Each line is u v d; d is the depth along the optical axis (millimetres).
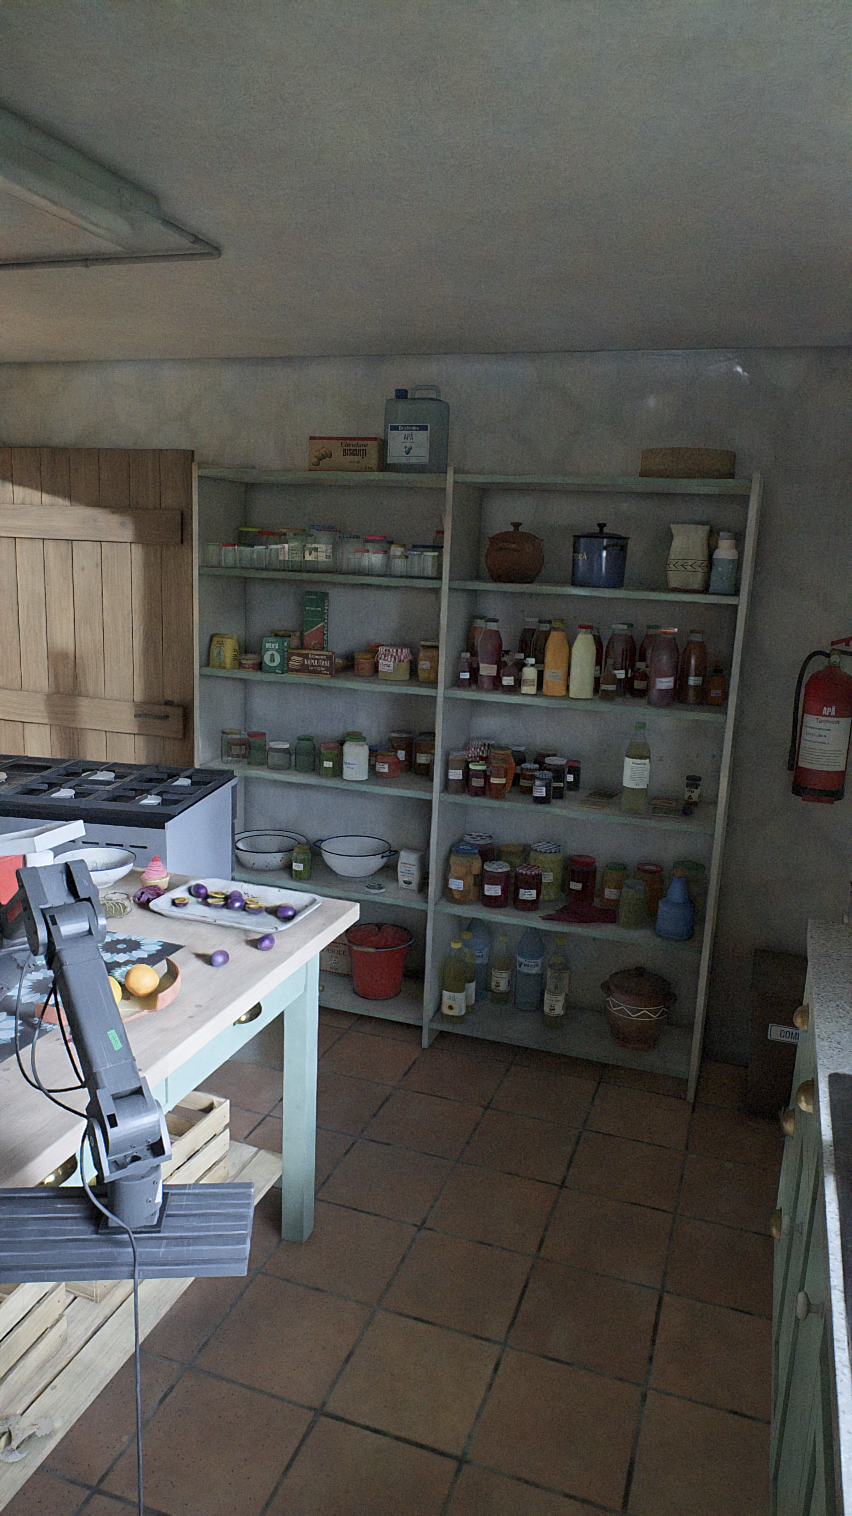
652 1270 2428
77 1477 1831
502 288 2455
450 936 3576
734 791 3279
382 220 1984
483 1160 2838
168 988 1758
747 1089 3124
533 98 1424
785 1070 3050
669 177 1696
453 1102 3129
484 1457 1907
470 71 1352
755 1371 2139
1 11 1250
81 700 3874
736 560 2920
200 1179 2287
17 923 1383
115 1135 1143
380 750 3484
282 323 2955
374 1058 3377
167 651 3736
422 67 1347
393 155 1653
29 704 3952
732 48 1261
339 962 3768
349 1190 2680
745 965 3377
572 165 1662
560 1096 3191
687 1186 2760
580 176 1709
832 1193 1306
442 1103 3121
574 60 1310
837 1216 1260
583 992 3584
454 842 3495
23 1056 1617
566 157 1630
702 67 1313
